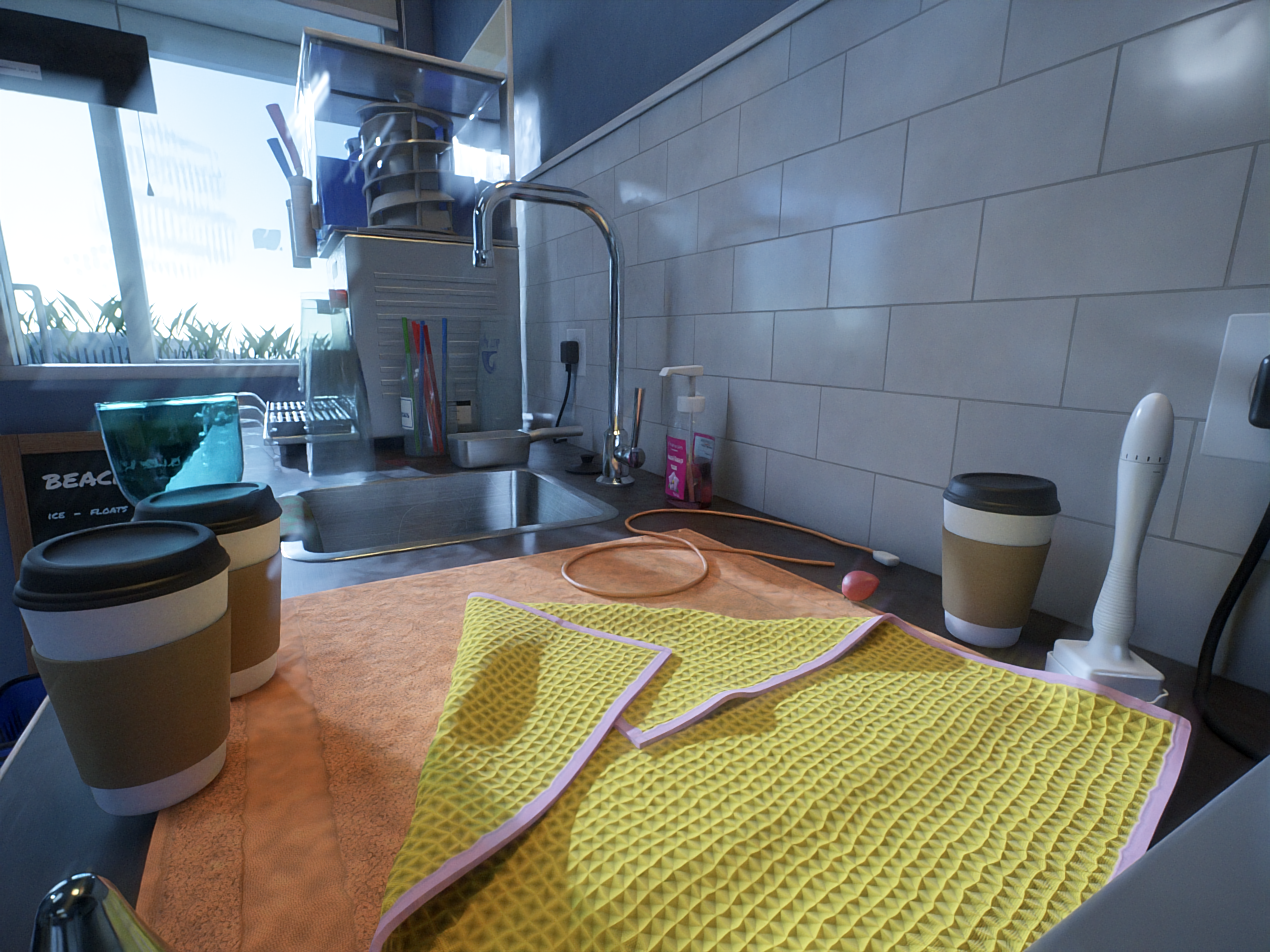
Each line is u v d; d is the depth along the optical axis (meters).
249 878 0.223
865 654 0.382
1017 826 0.253
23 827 0.252
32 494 1.537
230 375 1.746
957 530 0.400
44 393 1.555
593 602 0.461
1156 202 0.382
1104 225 0.406
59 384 1.566
